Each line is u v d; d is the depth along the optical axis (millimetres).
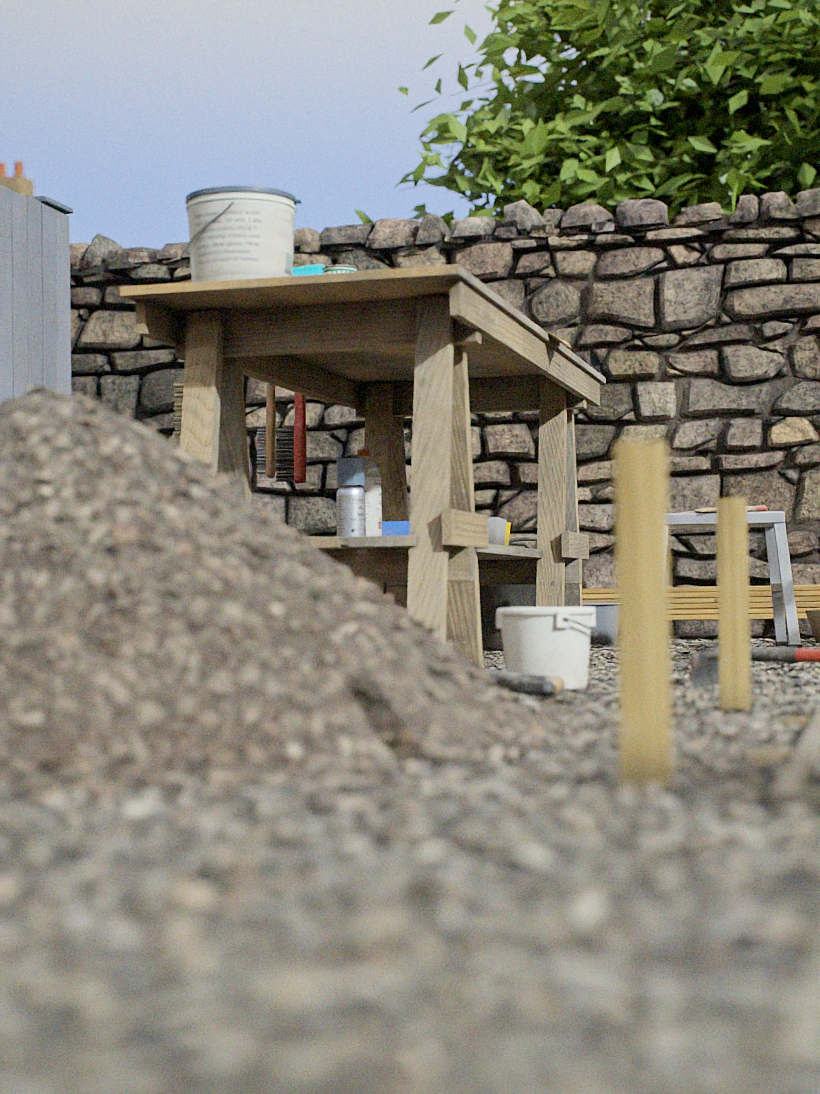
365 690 1779
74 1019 696
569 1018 686
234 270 3449
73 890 986
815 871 989
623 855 1088
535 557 4556
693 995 697
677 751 1768
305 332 3586
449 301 3467
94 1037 664
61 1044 653
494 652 5045
